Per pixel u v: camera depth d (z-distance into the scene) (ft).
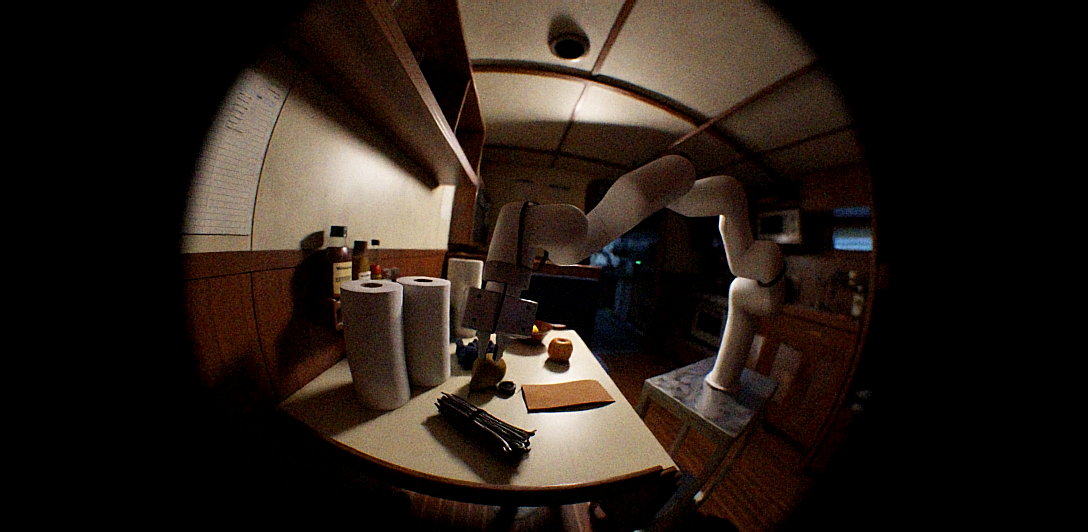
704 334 5.762
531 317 1.180
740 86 1.601
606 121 3.940
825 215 2.171
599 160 6.033
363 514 0.856
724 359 1.420
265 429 0.396
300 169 0.766
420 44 1.275
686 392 1.441
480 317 1.064
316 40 0.318
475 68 2.503
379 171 1.722
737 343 1.334
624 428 1.135
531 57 2.328
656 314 8.043
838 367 1.231
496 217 7.213
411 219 2.697
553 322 4.668
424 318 1.351
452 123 2.045
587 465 0.843
